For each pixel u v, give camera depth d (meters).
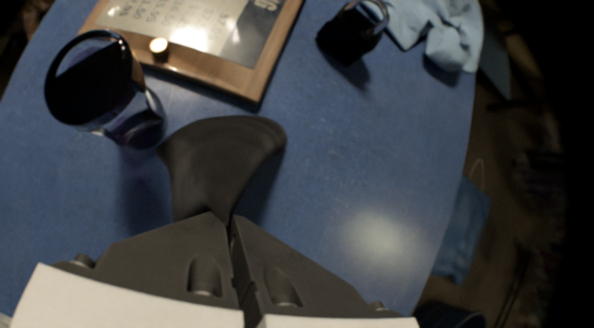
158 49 0.194
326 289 0.070
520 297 1.865
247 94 0.227
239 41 0.219
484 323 1.139
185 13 0.206
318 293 0.067
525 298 1.915
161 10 0.201
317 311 0.059
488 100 1.472
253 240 0.091
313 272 0.079
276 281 0.072
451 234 1.425
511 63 1.491
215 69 0.219
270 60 0.227
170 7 0.203
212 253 0.074
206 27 0.212
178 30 0.207
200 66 0.216
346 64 0.255
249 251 0.082
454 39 0.233
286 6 0.224
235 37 0.218
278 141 0.205
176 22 0.206
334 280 0.077
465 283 1.545
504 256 1.659
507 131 1.552
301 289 0.067
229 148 0.143
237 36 0.218
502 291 1.718
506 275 1.705
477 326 1.204
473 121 1.437
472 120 1.434
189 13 0.207
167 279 0.055
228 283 0.061
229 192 0.111
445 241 1.405
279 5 0.222
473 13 0.265
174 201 0.190
